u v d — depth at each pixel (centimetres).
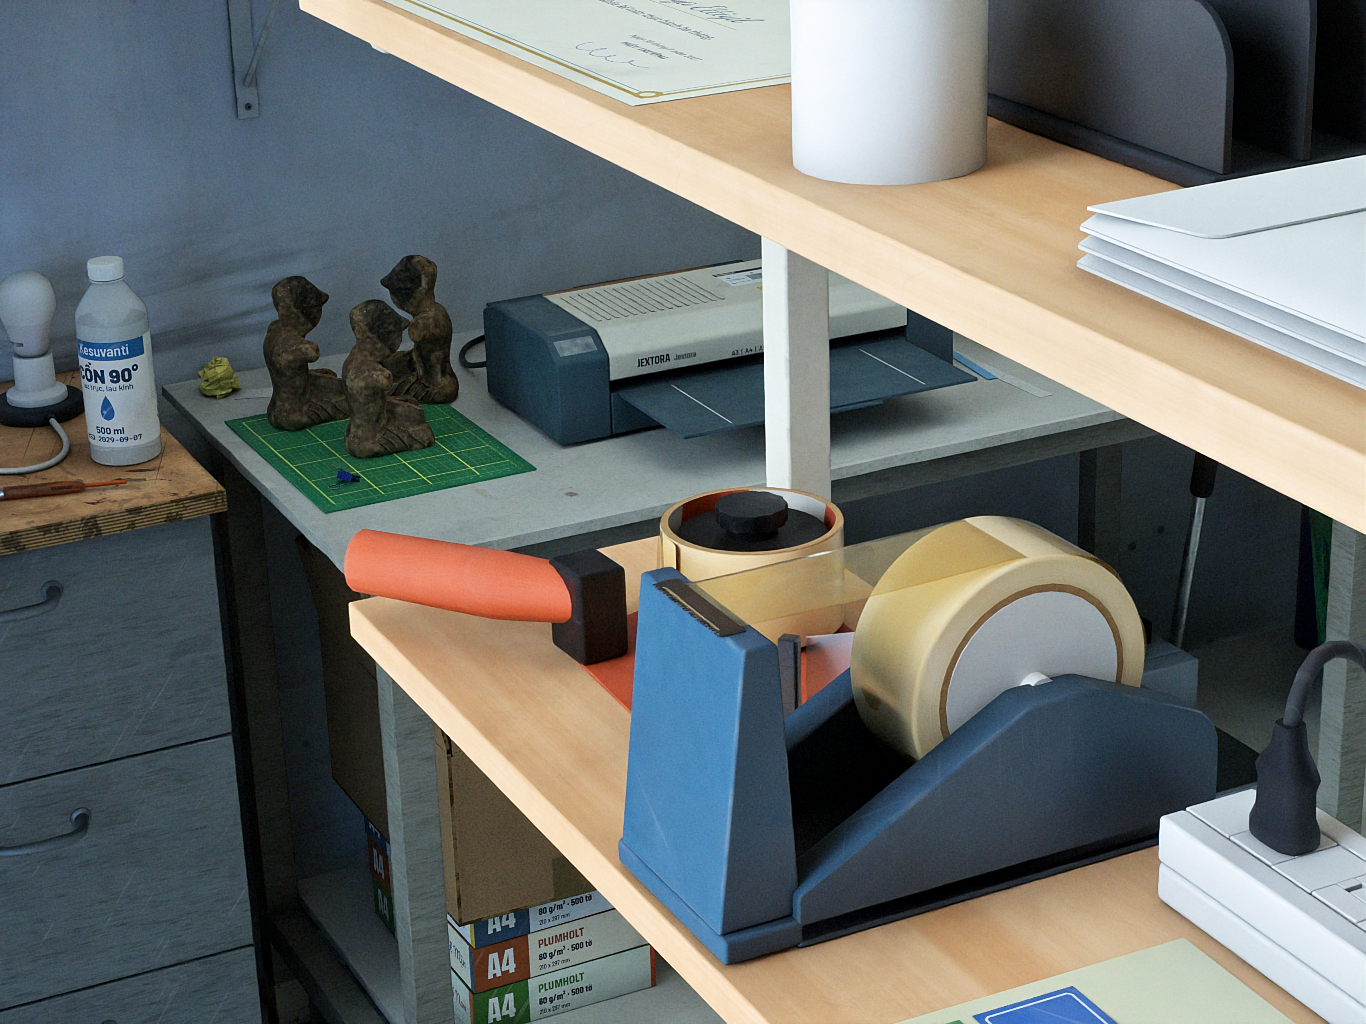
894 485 272.3
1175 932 98.4
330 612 293.2
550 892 279.0
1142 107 81.6
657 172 88.5
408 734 256.1
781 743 95.3
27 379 278.1
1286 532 382.3
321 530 253.7
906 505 351.0
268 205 299.0
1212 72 78.1
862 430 274.5
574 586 119.7
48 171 286.7
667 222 322.1
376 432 270.4
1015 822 100.8
